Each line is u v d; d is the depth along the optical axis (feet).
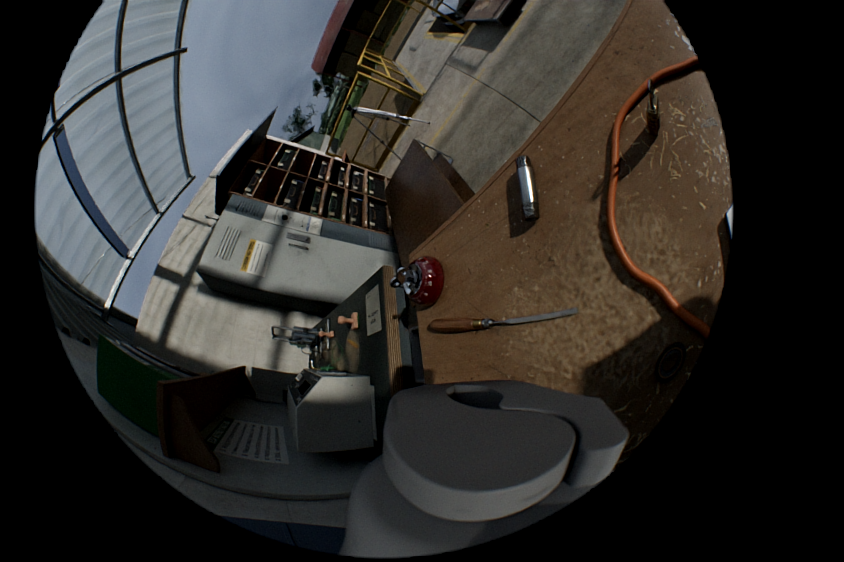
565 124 0.560
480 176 4.756
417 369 2.980
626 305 0.255
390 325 1.668
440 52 8.713
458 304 0.878
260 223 5.294
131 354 0.535
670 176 0.175
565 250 0.502
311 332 3.114
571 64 2.454
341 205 7.688
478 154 4.981
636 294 0.236
